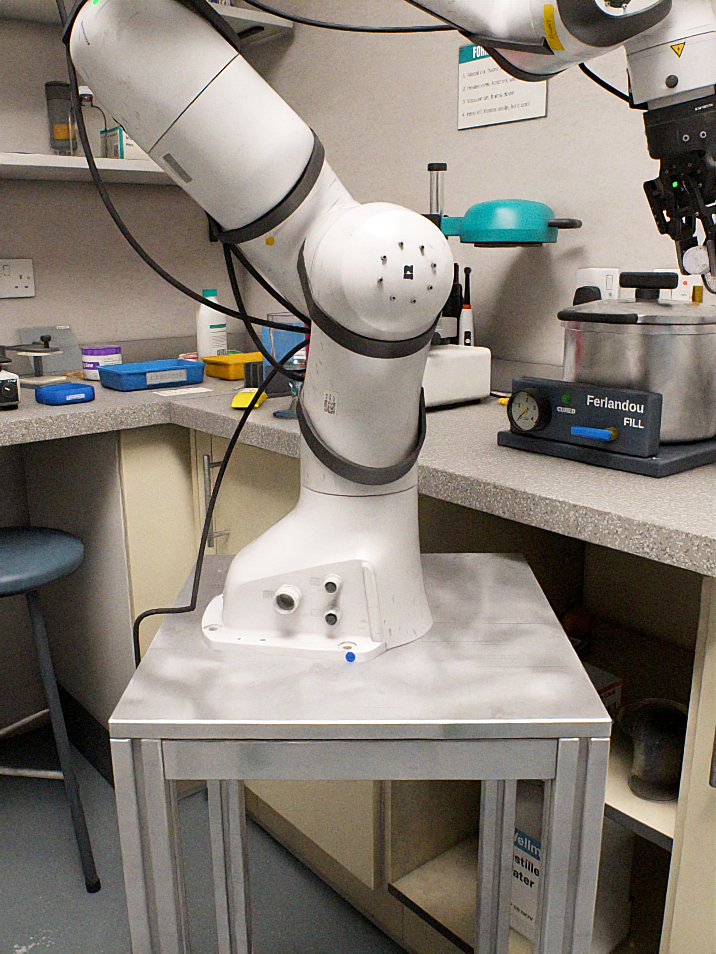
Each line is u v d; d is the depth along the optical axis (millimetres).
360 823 1375
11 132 1859
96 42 624
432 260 649
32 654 2116
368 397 726
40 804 1850
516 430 1140
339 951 1445
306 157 697
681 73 773
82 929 1492
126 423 1520
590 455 1052
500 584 928
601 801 669
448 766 664
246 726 655
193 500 1684
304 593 772
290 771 667
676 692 1276
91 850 1583
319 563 763
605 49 753
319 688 705
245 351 2330
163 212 2125
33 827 1772
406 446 763
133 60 625
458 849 1454
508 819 1073
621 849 1173
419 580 808
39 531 1626
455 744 660
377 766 665
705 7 763
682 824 922
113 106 655
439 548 1296
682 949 922
